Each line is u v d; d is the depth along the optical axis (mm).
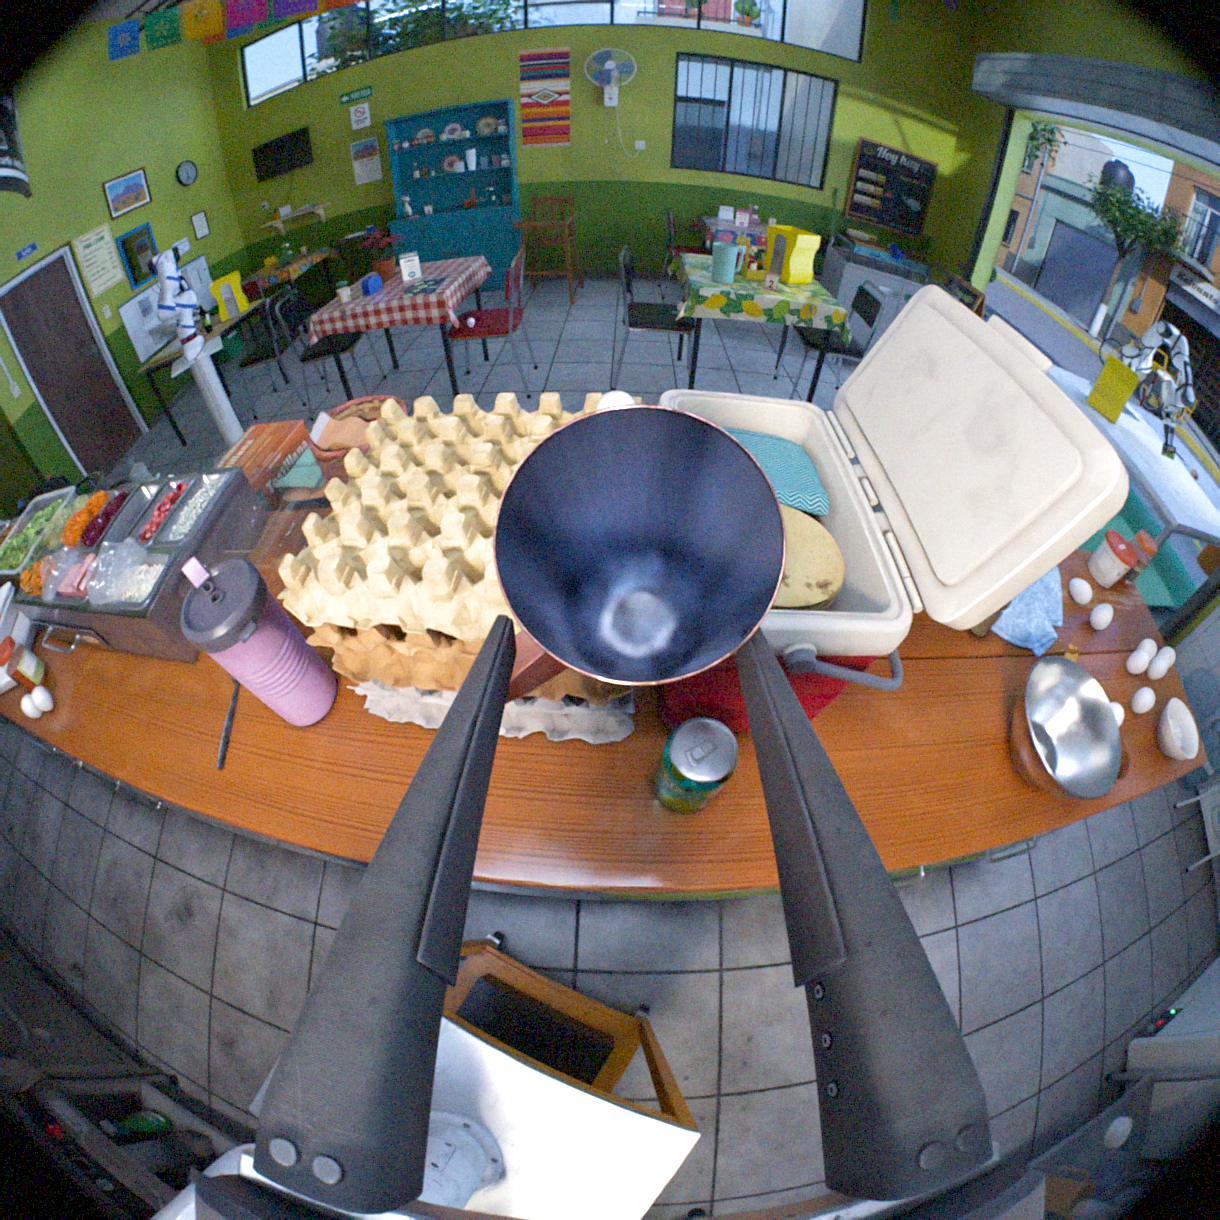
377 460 472
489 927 1142
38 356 1468
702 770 395
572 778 497
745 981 1052
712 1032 964
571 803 480
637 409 131
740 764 507
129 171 1461
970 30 1292
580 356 3037
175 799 433
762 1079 861
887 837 448
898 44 1749
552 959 1097
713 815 473
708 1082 868
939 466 342
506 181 3359
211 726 500
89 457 2292
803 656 337
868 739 520
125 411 2602
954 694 551
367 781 481
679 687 428
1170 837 1046
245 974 929
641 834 462
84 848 1010
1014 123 1631
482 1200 237
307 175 2952
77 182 1007
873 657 370
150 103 1157
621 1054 789
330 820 450
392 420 492
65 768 1187
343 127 2618
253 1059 750
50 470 1852
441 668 442
